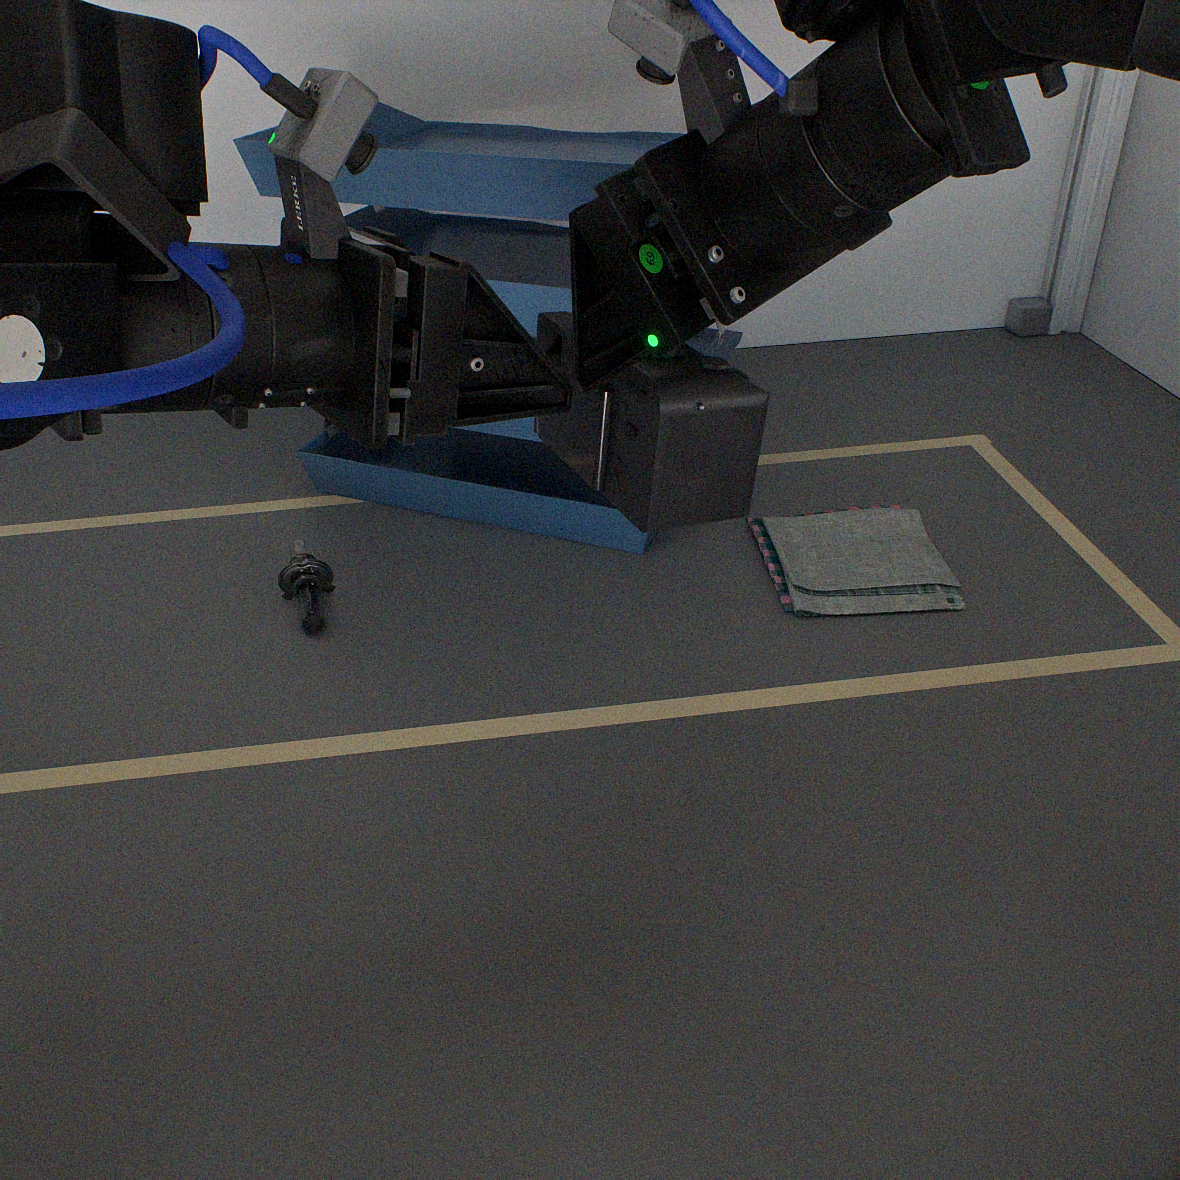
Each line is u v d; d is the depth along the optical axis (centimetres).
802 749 69.9
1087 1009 53.4
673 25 41.4
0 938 59.0
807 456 104.9
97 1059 52.7
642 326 44.2
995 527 92.6
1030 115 119.2
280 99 38.2
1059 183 124.0
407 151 78.7
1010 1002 53.9
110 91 34.0
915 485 99.3
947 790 66.4
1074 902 58.9
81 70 32.8
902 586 84.2
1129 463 101.7
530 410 47.0
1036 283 130.3
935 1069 51.0
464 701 75.0
